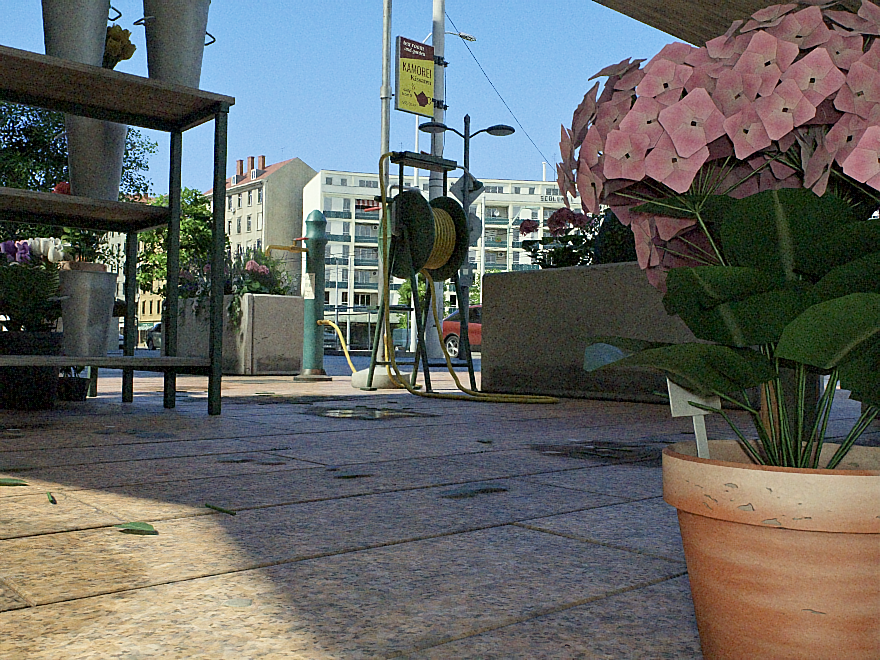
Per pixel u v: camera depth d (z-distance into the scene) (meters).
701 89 0.392
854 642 0.390
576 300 3.094
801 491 0.381
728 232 0.447
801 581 0.389
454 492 0.992
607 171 0.416
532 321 3.253
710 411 0.497
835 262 0.411
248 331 4.956
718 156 0.407
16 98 2.084
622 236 3.049
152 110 2.235
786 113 0.385
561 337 3.142
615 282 2.965
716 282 0.408
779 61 0.382
